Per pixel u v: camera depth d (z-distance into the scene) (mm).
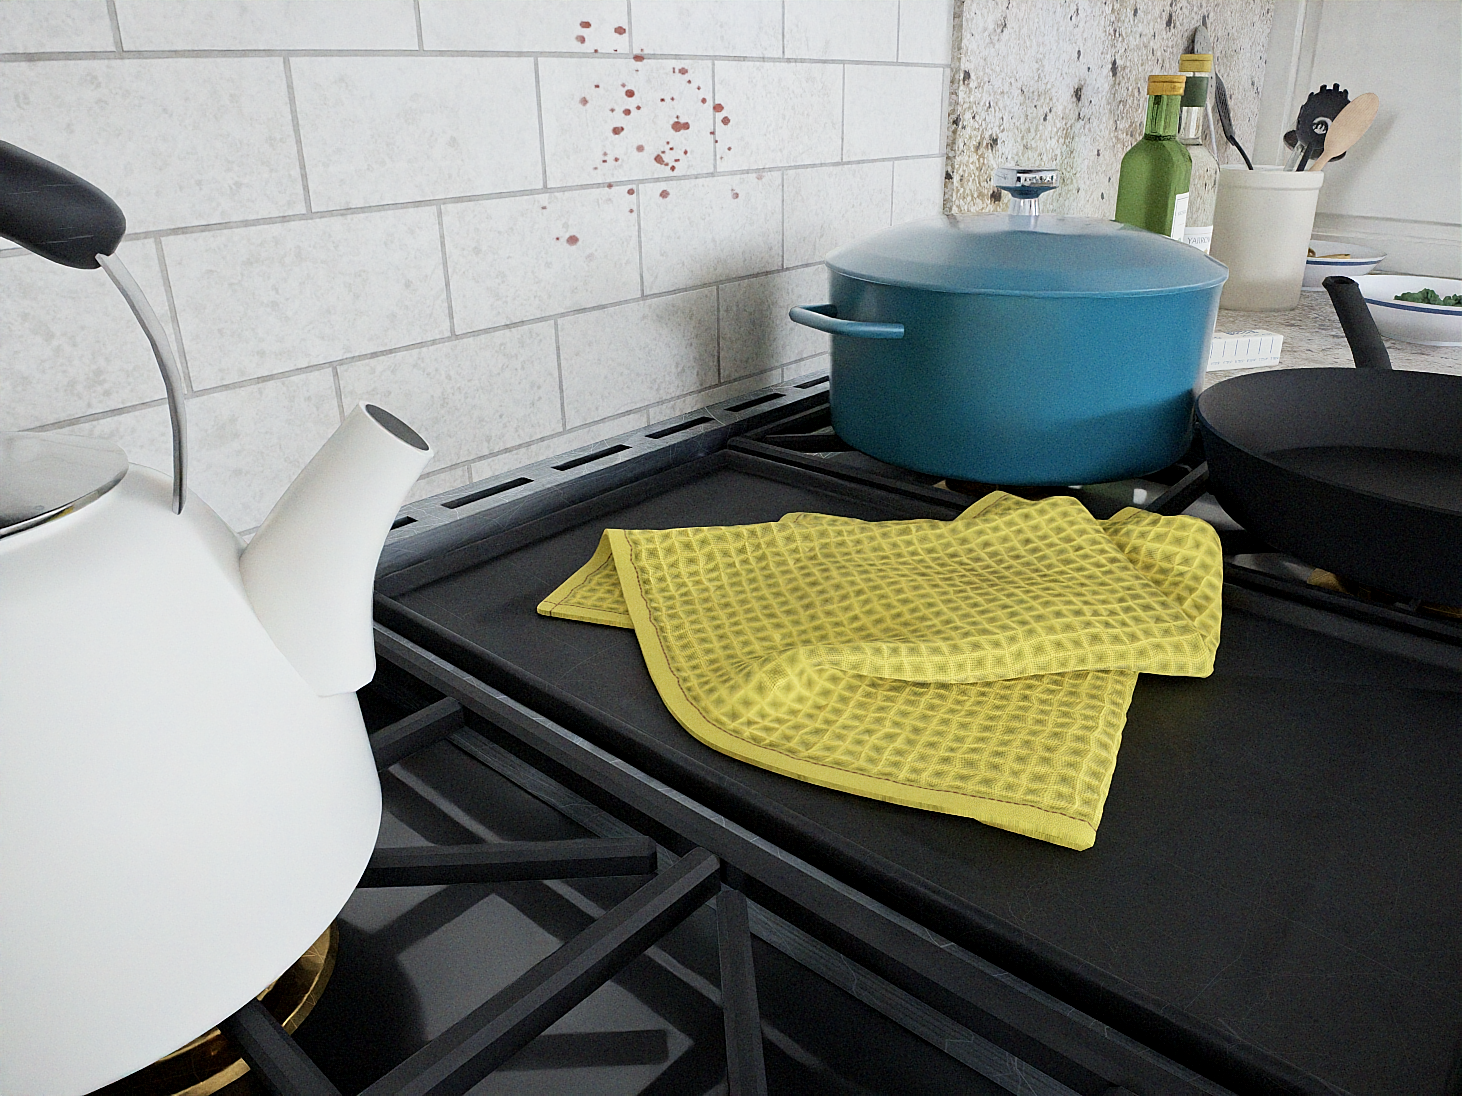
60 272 421
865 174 833
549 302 625
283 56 467
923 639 424
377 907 369
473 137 555
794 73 737
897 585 474
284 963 271
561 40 581
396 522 565
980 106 921
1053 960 279
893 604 461
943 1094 295
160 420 469
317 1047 312
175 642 254
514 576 531
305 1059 251
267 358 501
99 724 234
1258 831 338
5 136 393
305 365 517
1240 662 440
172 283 457
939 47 866
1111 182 1181
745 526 527
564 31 580
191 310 467
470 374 595
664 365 714
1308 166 1522
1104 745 373
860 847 321
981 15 885
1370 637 448
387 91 511
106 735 234
